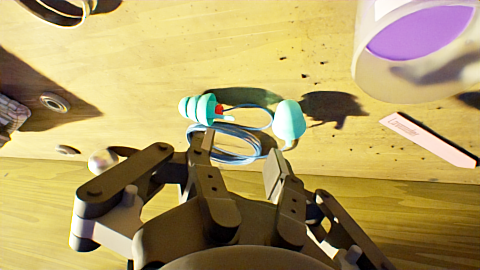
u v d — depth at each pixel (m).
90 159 0.388
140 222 0.099
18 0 0.187
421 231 0.273
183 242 0.089
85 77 0.266
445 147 0.239
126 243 0.092
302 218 0.115
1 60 0.271
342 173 0.325
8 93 0.327
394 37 0.143
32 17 0.212
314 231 0.150
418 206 0.287
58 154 0.483
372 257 0.115
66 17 0.202
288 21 0.170
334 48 0.180
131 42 0.213
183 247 0.087
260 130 0.282
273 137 0.289
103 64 0.244
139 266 0.079
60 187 0.464
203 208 0.102
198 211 0.105
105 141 0.391
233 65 0.212
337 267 0.104
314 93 0.220
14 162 0.546
